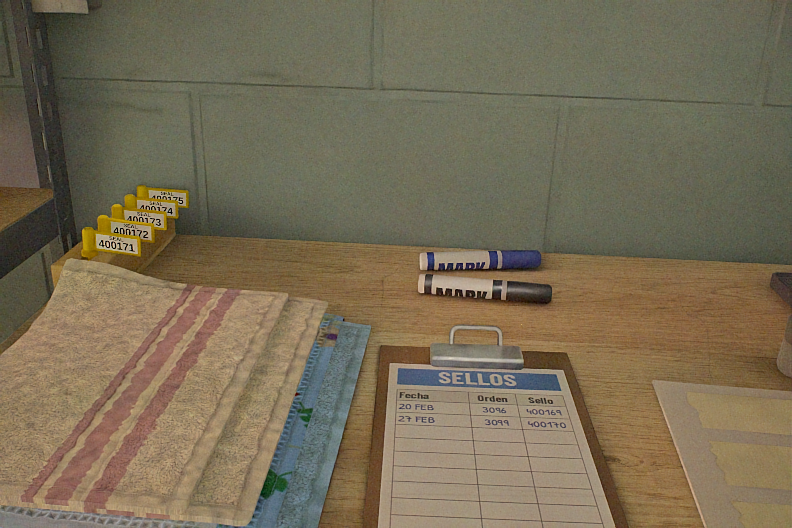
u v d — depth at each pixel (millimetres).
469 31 777
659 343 655
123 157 859
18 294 942
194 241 849
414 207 857
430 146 828
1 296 945
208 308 640
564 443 511
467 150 827
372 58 797
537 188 838
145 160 859
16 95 839
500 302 723
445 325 677
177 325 610
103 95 832
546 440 514
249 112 828
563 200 842
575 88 792
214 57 807
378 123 822
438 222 863
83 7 752
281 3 780
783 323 696
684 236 848
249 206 872
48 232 818
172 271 771
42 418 488
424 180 844
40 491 423
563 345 648
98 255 698
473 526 436
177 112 834
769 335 674
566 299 733
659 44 768
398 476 475
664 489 477
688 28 760
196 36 799
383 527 433
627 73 782
